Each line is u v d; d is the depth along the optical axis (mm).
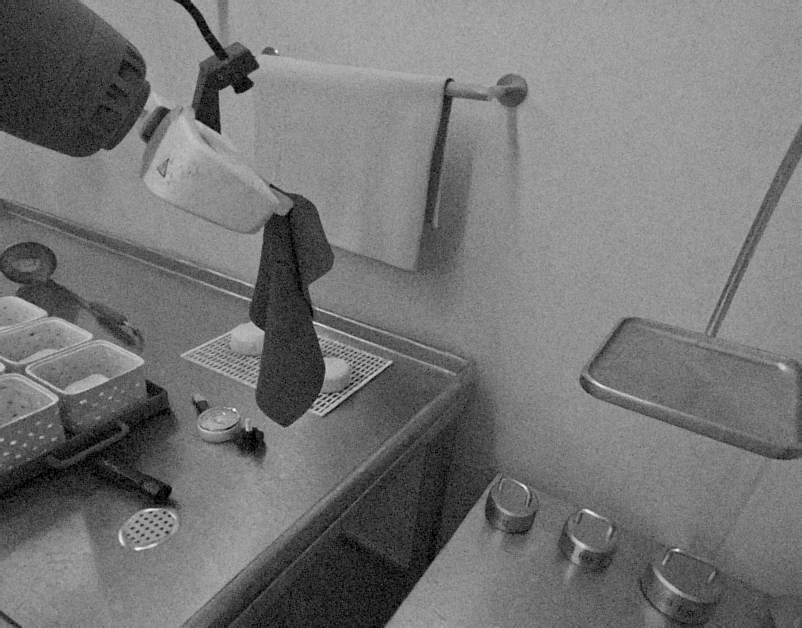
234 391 899
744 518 885
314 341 562
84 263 1306
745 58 652
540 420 1009
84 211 1498
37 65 339
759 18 635
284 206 493
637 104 723
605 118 749
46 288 1179
